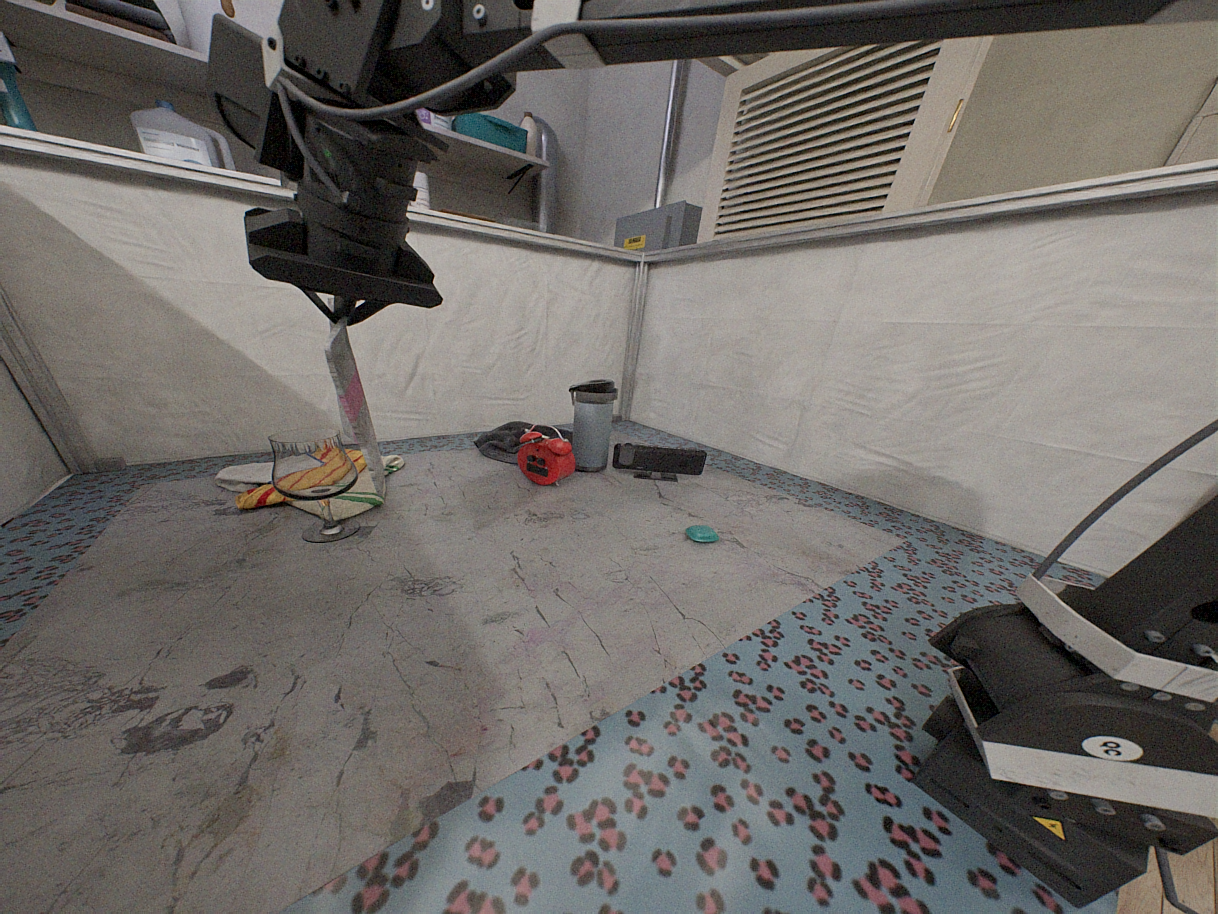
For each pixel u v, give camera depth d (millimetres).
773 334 913
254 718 308
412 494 713
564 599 463
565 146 1735
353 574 485
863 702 353
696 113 1314
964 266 637
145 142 1011
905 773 297
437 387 1028
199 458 901
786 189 982
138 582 449
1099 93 1270
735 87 1009
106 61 1003
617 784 278
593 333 1207
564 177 1788
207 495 665
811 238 780
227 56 218
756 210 1064
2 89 872
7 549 495
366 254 270
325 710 317
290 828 244
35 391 650
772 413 953
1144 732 190
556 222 1853
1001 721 216
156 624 392
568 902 220
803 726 328
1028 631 242
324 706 321
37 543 510
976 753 260
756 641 417
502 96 231
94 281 651
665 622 435
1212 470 494
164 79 1069
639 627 426
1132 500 548
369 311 333
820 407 860
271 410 854
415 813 255
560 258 1053
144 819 244
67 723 296
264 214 261
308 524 593
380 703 326
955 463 694
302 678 344
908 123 821
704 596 482
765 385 954
